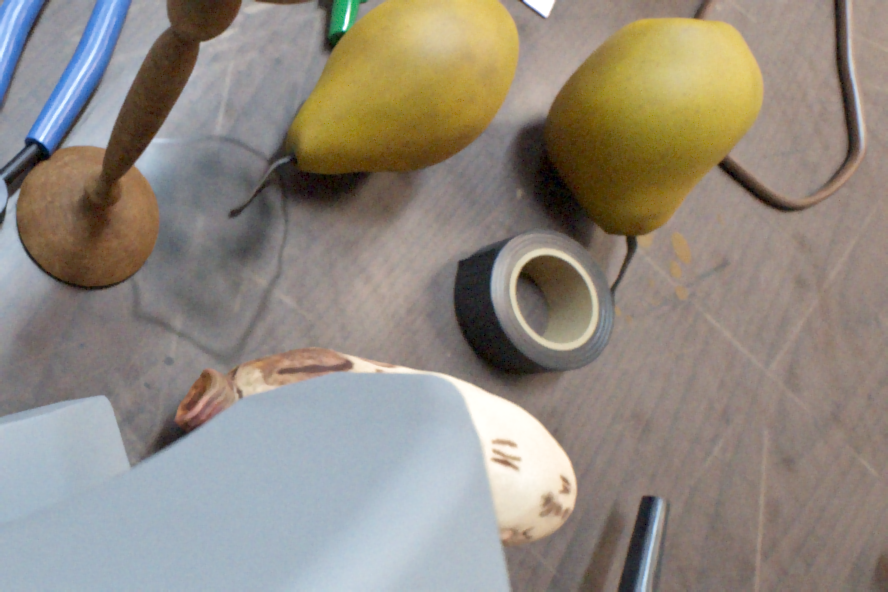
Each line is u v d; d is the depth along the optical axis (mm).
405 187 238
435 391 63
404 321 228
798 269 259
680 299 247
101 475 113
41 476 98
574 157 222
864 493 244
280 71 238
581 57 261
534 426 167
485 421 158
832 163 272
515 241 219
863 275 263
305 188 231
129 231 205
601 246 246
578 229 246
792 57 279
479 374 229
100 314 212
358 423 52
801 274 258
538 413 229
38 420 99
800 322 254
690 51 191
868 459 247
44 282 211
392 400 60
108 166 168
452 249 236
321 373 162
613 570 223
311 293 225
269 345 219
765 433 242
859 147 270
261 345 218
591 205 230
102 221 200
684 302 247
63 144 221
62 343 209
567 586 219
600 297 221
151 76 124
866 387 253
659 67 195
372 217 233
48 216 203
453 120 185
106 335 211
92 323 211
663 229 252
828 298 258
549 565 220
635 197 216
